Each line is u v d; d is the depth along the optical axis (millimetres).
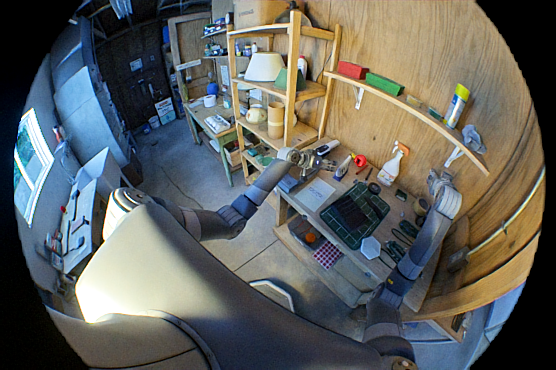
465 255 303
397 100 469
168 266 91
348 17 520
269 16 566
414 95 539
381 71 607
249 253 1398
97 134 1048
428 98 485
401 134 706
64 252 288
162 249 99
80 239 410
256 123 1230
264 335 69
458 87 277
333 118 1026
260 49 1138
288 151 552
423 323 751
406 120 644
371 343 132
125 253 89
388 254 572
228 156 1756
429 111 437
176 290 80
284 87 783
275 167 544
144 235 103
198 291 83
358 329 897
